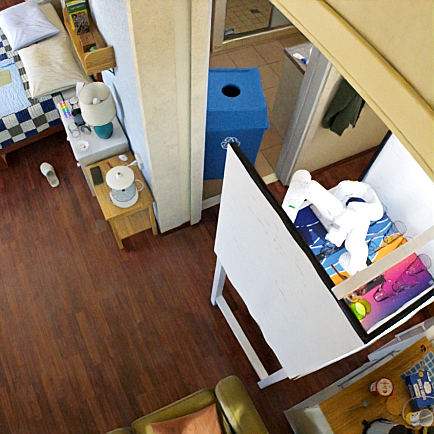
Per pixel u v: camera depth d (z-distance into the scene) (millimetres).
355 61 456
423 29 357
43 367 2542
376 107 457
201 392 2166
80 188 3218
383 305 1933
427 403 1704
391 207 2122
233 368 2623
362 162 3507
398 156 1912
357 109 2427
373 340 1037
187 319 2766
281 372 1902
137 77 1667
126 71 1900
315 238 2091
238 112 2602
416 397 1713
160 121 1943
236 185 1347
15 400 2422
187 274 2923
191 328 2738
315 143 2937
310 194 1564
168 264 2952
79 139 2734
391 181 2032
